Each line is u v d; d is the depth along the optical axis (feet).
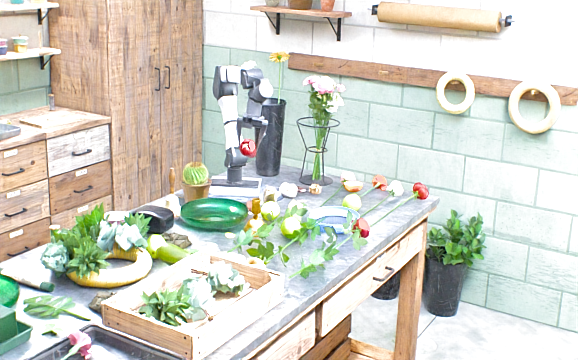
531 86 12.387
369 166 14.616
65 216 13.304
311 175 10.743
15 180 12.208
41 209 12.792
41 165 12.637
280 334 6.833
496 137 13.205
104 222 7.662
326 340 9.808
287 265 7.762
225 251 8.049
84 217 7.798
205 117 16.427
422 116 13.830
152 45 14.577
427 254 13.482
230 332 6.257
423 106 13.780
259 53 15.365
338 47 14.415
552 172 12.835
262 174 10.678
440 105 13.305
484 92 13.055
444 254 13.068
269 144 10.516
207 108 16.347
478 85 13.083
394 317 13.501
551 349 12.625
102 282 7.019
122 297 6.450
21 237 12.511
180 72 15.465
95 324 6.141
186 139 16.007
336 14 13.548
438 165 13.871
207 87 16.227
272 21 15.044
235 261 7.167
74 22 13.883
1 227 12.115
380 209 9.536
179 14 15.135
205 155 16.657
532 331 13.201
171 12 14.911
